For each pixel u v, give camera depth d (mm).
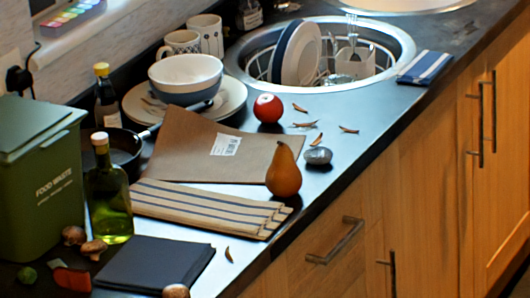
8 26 2769
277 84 3304
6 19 2761
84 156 2896
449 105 3249
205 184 2760
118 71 3098
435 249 3338
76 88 2999
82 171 2614
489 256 3694
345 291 2909
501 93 3563
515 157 3745
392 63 3385
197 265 2476
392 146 2998
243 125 2982
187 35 3235
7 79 2768
